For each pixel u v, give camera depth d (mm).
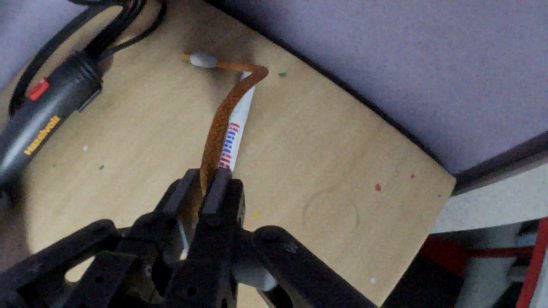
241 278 79
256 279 77
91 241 69
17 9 178
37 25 217
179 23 242
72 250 64
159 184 187
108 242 73
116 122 203
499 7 92
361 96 233
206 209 90
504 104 129
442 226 271
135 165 191
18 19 188
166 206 90
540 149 124
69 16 249
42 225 170
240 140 200
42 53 227
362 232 179
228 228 79
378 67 190
